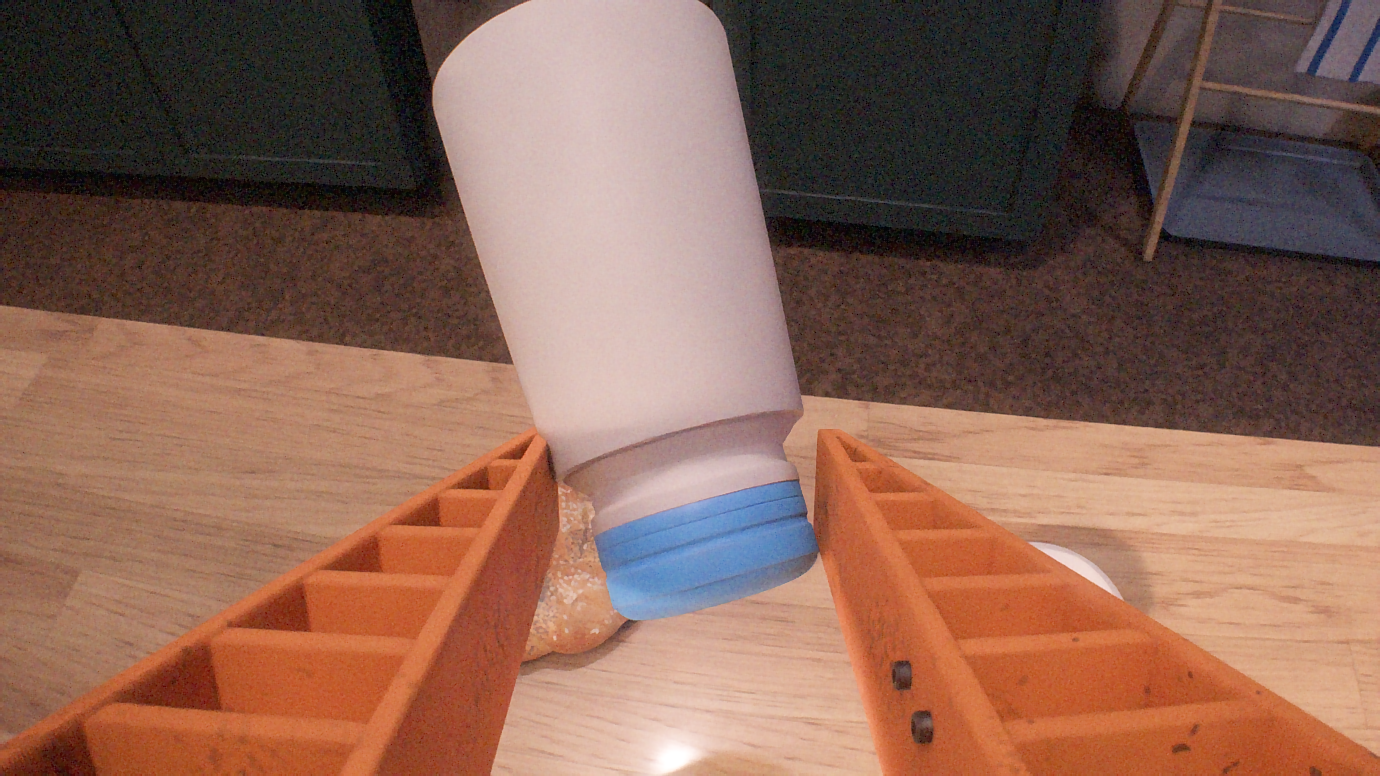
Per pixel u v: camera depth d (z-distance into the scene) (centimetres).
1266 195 200.5
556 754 36.9
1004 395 164.3
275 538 43.0
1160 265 185.8
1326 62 159.6
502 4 152.9
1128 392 164.7
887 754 11.0
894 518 14.0
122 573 41.4
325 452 46.3
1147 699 9.4
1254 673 38.8
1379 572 41.8
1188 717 7.8
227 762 7.2
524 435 16.8
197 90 170.3
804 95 157.7
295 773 7.2
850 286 181.0
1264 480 45.4
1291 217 195.9
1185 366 168.6
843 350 170.8
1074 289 181.1
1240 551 42.8
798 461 46.4
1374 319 176.7
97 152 185.1
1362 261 185.3
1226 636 40.0
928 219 173.9
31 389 48.6
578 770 36.5
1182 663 8.9
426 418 47.9
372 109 169.0
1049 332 173.8
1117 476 45.7
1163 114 219.3
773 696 38.7
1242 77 207.8
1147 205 197.7
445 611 9.7
